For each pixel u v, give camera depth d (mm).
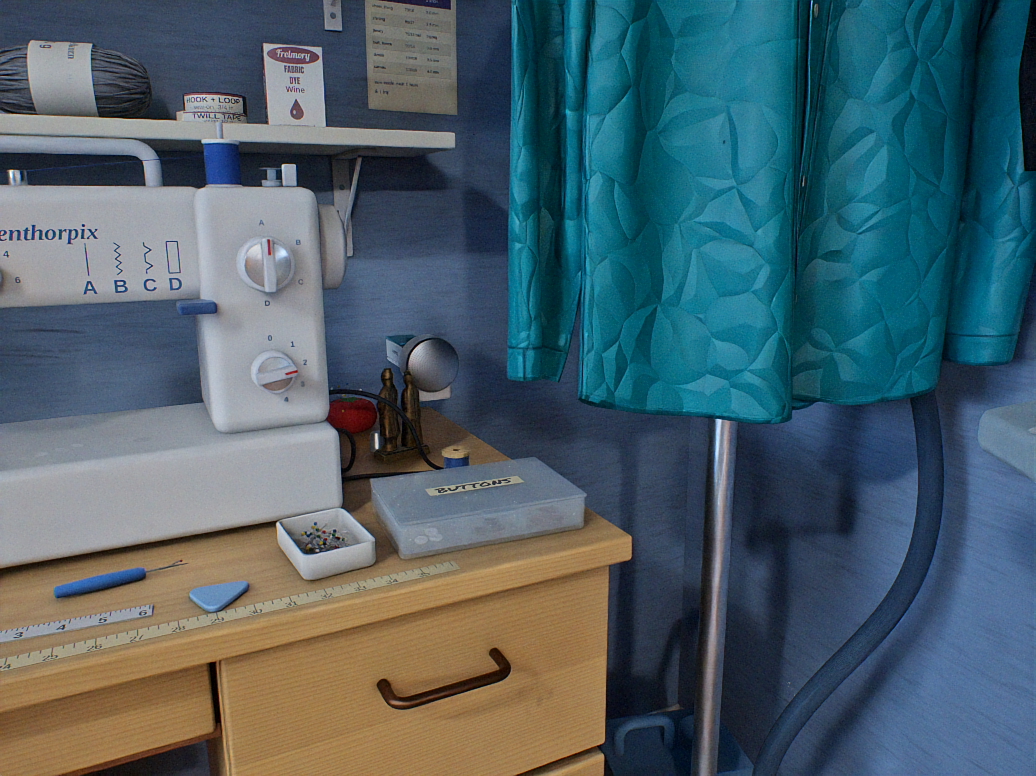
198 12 911
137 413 755
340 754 594
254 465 668
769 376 676
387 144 878
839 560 1107
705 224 683
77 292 616
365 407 978
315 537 643
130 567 615
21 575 601
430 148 905
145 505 633
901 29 681
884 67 689
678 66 659
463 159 1094
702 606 916
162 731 548
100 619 534
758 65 640
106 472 615
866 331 744
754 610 1279
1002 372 869
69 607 553
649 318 689
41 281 602
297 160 993
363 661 588
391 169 1051
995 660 910
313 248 682
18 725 504
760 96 643
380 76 1019
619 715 1439
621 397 688
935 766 997
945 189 729
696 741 953
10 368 893
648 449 1349
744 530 1281
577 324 1233
